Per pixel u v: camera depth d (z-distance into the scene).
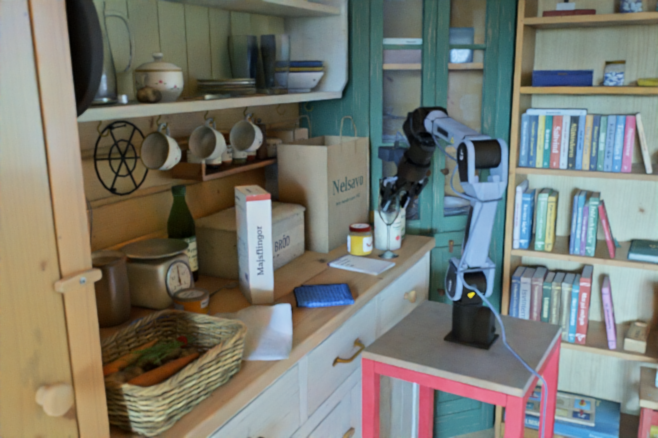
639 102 2.162
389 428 1.743
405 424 1.874
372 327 1.530
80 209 0.733
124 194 1.376
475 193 1.211
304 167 1.718
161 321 1.107
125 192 1.408
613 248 2.099
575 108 2.148
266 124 1.918
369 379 1.309
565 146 2.084
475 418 2.417
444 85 2.071
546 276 2.266
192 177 1.509
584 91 1.985
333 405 1.360
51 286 0.705
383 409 1.681
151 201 1.487
